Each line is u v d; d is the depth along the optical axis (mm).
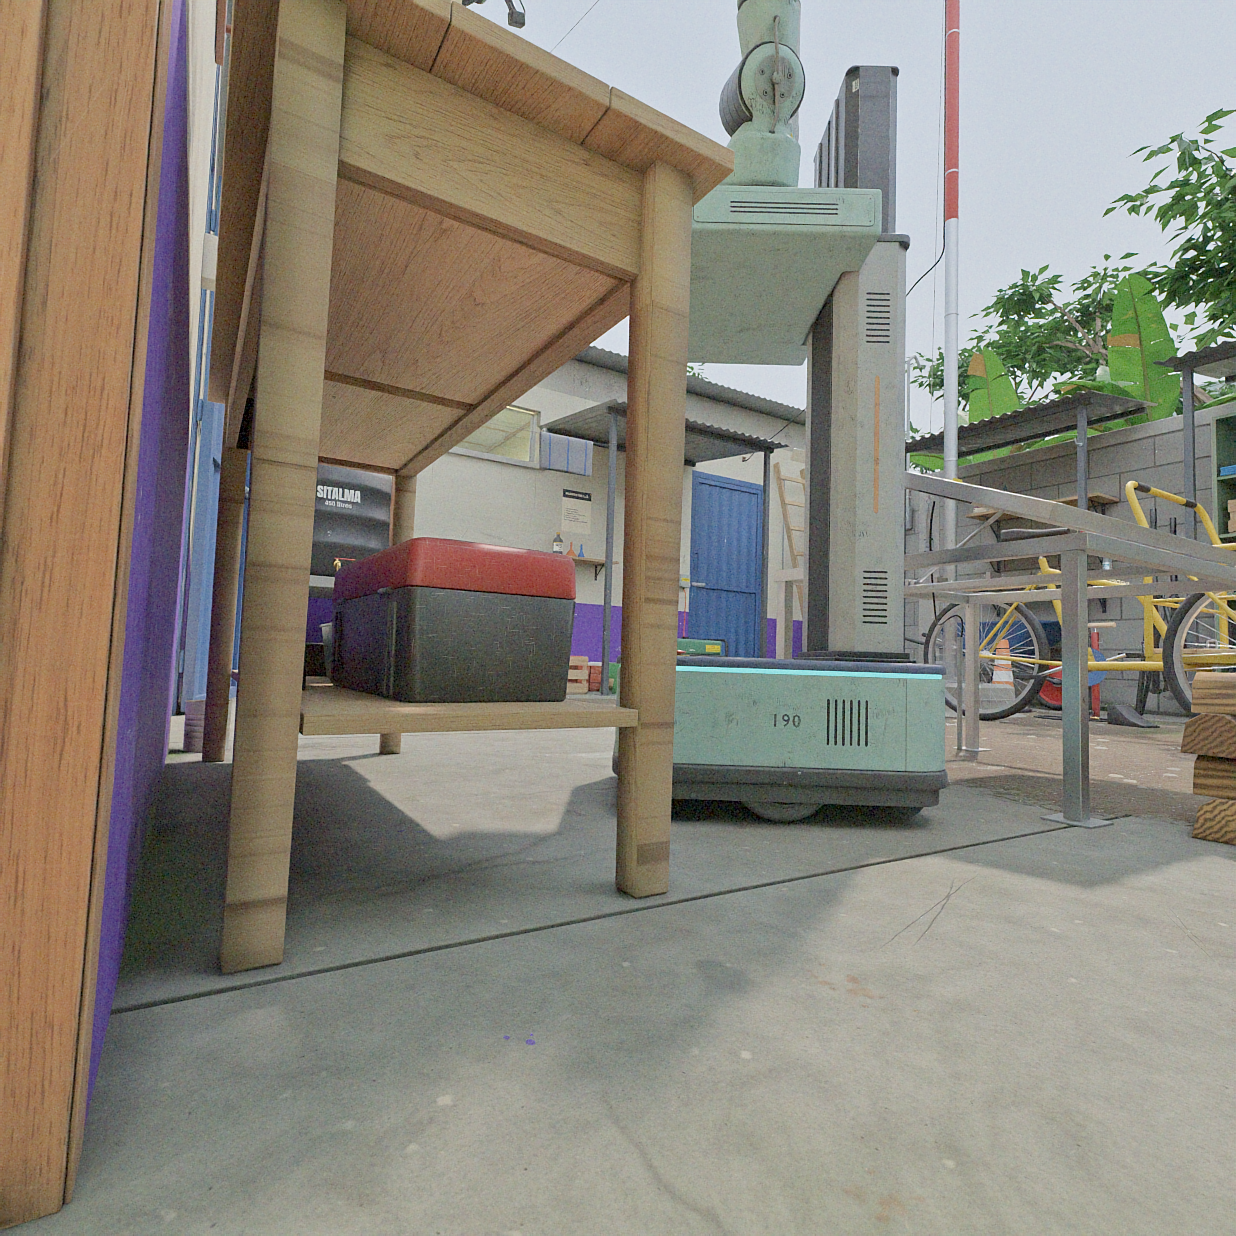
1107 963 614
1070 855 974
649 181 792
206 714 1510
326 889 735
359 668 900
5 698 307
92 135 331
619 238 785
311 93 589
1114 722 3570
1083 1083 433
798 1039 472
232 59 669
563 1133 371
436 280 844
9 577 309
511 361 1069
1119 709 3551
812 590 1384
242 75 687
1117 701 4843
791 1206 327
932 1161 360
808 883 808
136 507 392
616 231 784
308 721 573
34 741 312
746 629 6932
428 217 723
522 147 725
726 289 1304
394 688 767
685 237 797
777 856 917
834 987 550
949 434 4155
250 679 551
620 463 6199
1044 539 1257
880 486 1212
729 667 1094
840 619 1217
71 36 329
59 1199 311
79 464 324
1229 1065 460
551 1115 385
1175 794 1511
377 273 833
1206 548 1489
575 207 757
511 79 680
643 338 783
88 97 331
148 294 362
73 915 317
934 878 845
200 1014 479
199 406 2544
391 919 659
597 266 785
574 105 709
